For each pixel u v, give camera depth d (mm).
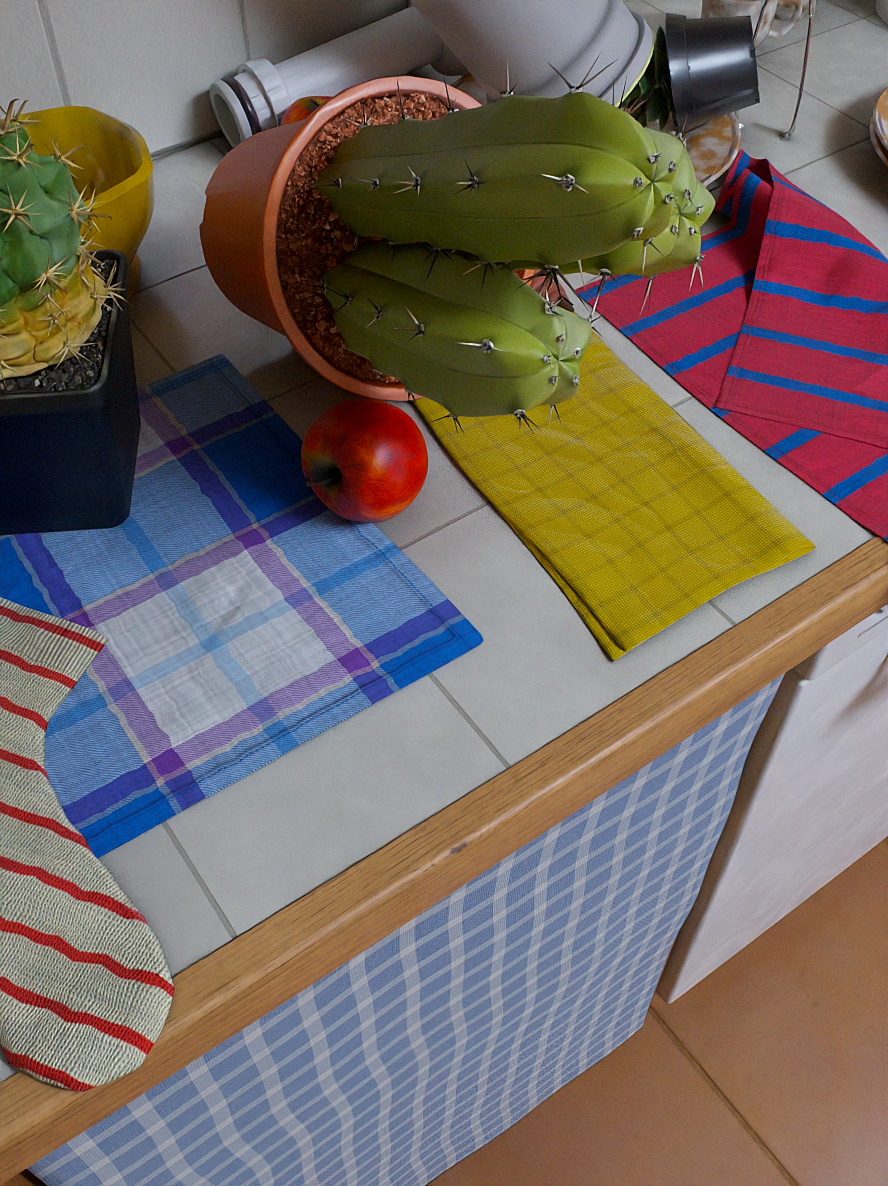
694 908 1106
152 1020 477
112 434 604
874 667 873
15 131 522
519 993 885
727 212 841
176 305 789
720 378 739
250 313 713
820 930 1450
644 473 684
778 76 989
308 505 670
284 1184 854
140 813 546
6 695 578
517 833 563
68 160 582
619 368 744
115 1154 620
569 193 412
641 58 824
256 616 619
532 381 481
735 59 832
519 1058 1027
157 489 678
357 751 569
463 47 815
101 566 641
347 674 595
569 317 492
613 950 969
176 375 741
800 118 945
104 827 542
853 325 770
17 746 559
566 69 811
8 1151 463
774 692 766
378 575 637
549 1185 1266
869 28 1048
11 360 558
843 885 1488
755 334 765
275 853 535
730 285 800
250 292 664
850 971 1416
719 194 873
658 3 1076
